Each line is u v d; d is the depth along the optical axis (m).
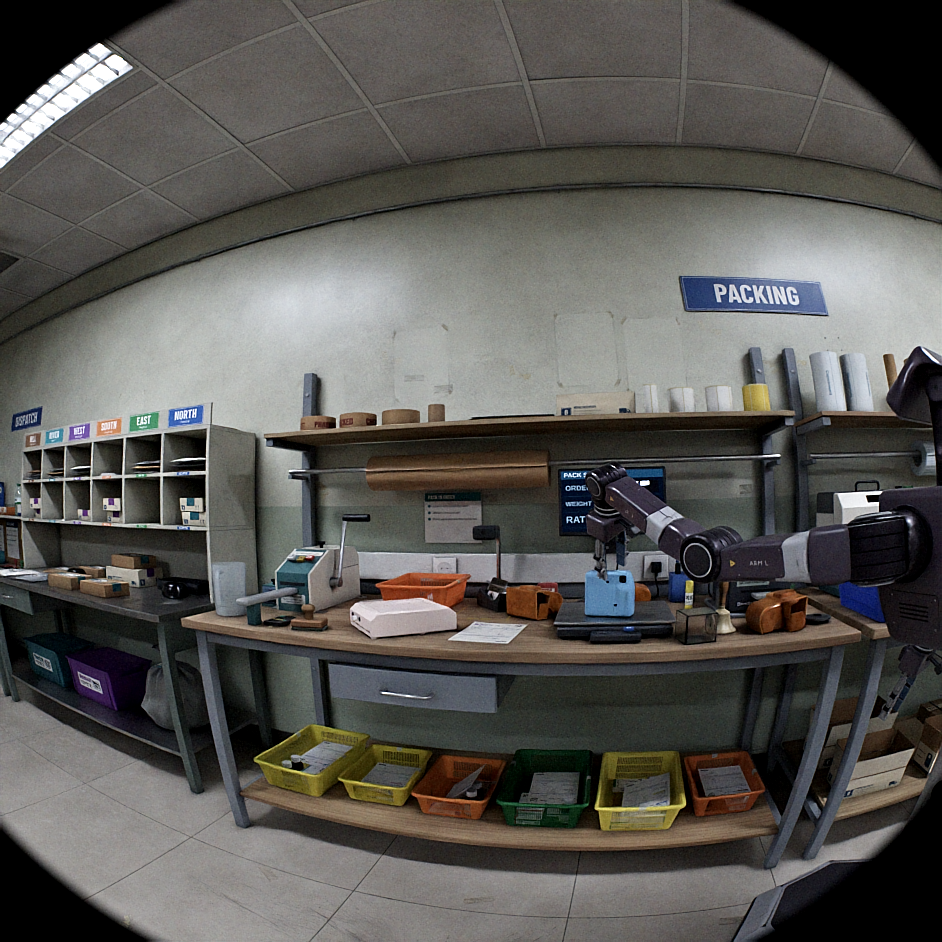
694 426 1.682
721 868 1.020
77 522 2.126
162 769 1.706
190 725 1.829
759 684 1.604
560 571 1.834
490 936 0.872
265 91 1.447
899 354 1.543
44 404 2.740
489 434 1.893
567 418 1.584
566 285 1.925
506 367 1.970
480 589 1.745
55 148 1.388
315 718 2.100
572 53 1.289
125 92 1.207
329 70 1.378
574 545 1.873
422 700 1.225
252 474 2.183
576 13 1.055
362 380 2.116
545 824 1.253
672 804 1.231
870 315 1.584
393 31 1.184
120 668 1.952
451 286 2.043
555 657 1.136
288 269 2.253
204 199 2.207
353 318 2.145
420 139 1.910
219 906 0.890
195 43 1.054
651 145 1.847
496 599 1.633
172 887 0.921
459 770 1.621
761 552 0.726
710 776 1.327
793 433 1.655
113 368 2.540
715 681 1.700
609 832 1.180
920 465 1.373
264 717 2.094
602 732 1.795
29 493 2.357
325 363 2.165
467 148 1.990
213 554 1.904
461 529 1.972
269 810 1.534
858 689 1.518
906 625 0.559
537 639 1.265
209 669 1.412
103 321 2.609
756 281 1.721
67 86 1.016
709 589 1.668
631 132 1.770
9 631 2.833
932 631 0.498
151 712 1.764
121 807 1.310
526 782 1.563
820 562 0.614
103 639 2.481
